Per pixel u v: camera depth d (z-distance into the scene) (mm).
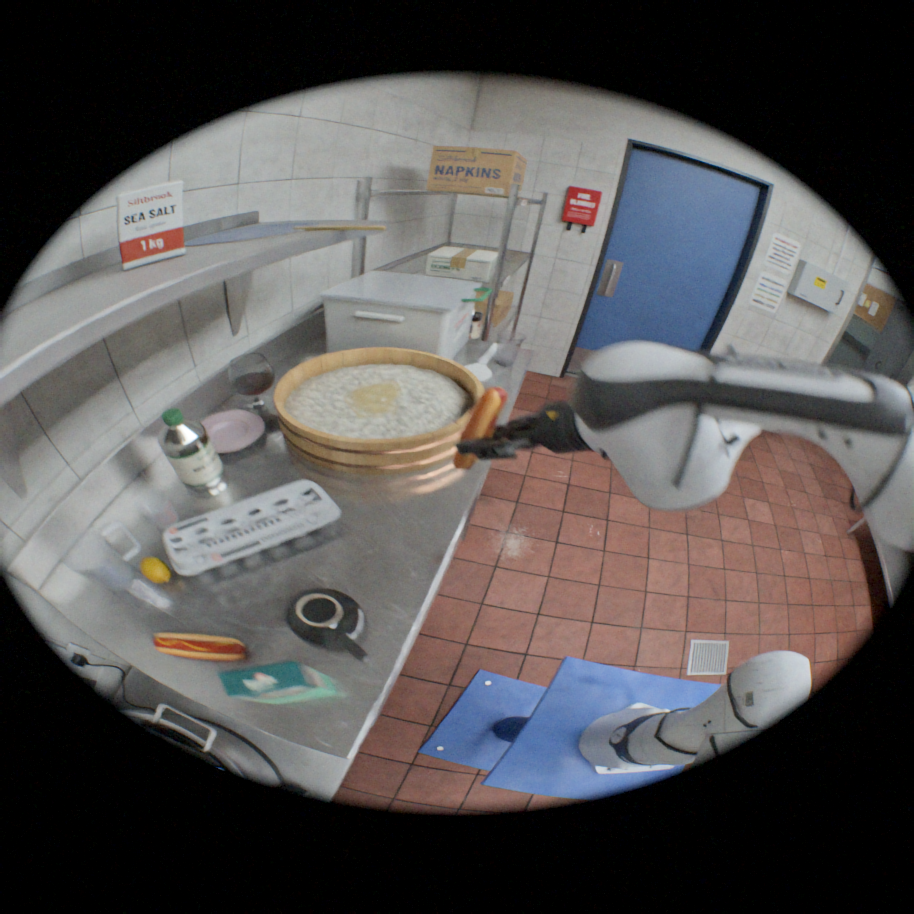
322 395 889
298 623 453
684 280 2110
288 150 657
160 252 397
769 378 196
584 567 1574
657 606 1415
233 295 822
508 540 1667
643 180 1655
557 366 2761
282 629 502
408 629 533
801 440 2573
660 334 2462
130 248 359
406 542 666
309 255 1037
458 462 567
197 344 789
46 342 204
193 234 586
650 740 309
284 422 764
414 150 1201
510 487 1921
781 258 1641
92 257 396
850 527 1802
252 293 893
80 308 264
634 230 1953
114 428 629
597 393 270
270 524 586
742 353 2248
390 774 773
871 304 2712
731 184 1456
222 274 381
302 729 366
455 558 1574
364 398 883
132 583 504
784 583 1483
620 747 348
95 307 262
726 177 1428
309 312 1193
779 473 2195
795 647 1158
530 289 2367
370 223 650
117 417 629
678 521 1813
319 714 393
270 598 543
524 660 1215
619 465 317
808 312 1832
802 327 1929
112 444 633
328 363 970
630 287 2270
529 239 2098
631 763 324
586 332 2616
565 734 457
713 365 216
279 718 374
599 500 1897
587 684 545
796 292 1695
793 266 1644
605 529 1751
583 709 501
